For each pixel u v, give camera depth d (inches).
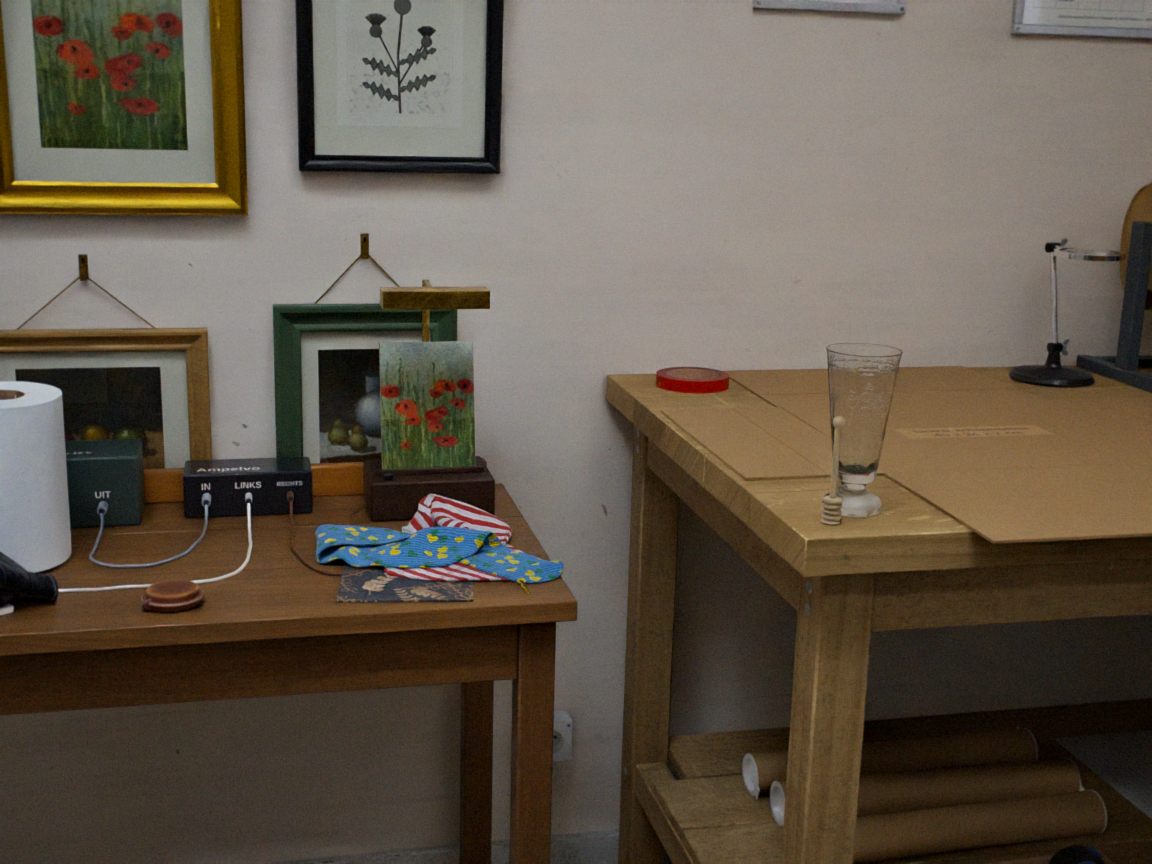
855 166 84.67
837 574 54.93
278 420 79.48
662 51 80.39
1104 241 89.65
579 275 82.39
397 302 71.72
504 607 63.95
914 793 78.97
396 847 88.44
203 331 77.21
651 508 82.64
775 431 70.53
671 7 79.91
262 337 79.08
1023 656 95.71
